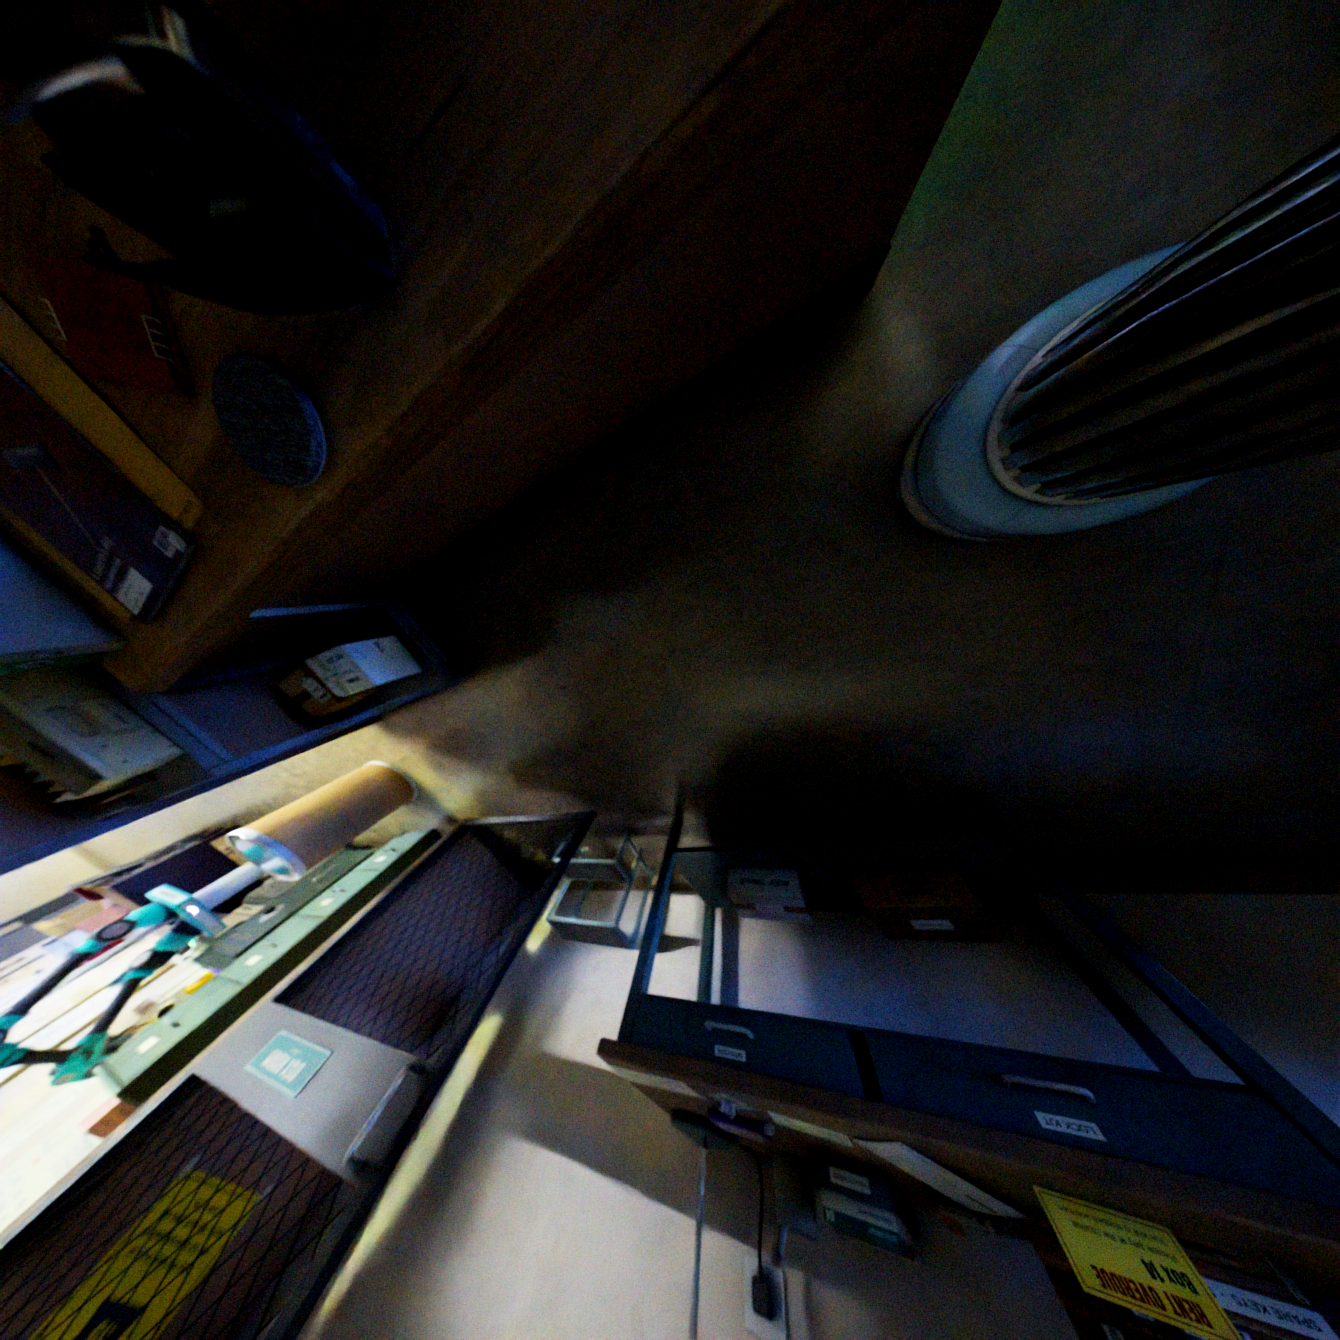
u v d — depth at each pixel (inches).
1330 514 25.68
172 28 3.97
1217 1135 17.94
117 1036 62.02
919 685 39.56
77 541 13.31
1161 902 39.38
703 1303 27.26
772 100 5.03
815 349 28.67
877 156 17.05
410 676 52.68
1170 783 37.51
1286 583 27.98
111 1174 30.77
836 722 44.58
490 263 6.34
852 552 34.98
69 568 14.82
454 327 6.97
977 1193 21.54
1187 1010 22.04
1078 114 20.86
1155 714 34.79
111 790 36.51
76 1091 76.42
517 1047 50.60
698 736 51.72
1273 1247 15.90
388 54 5.44
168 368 8.73
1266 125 19.56
